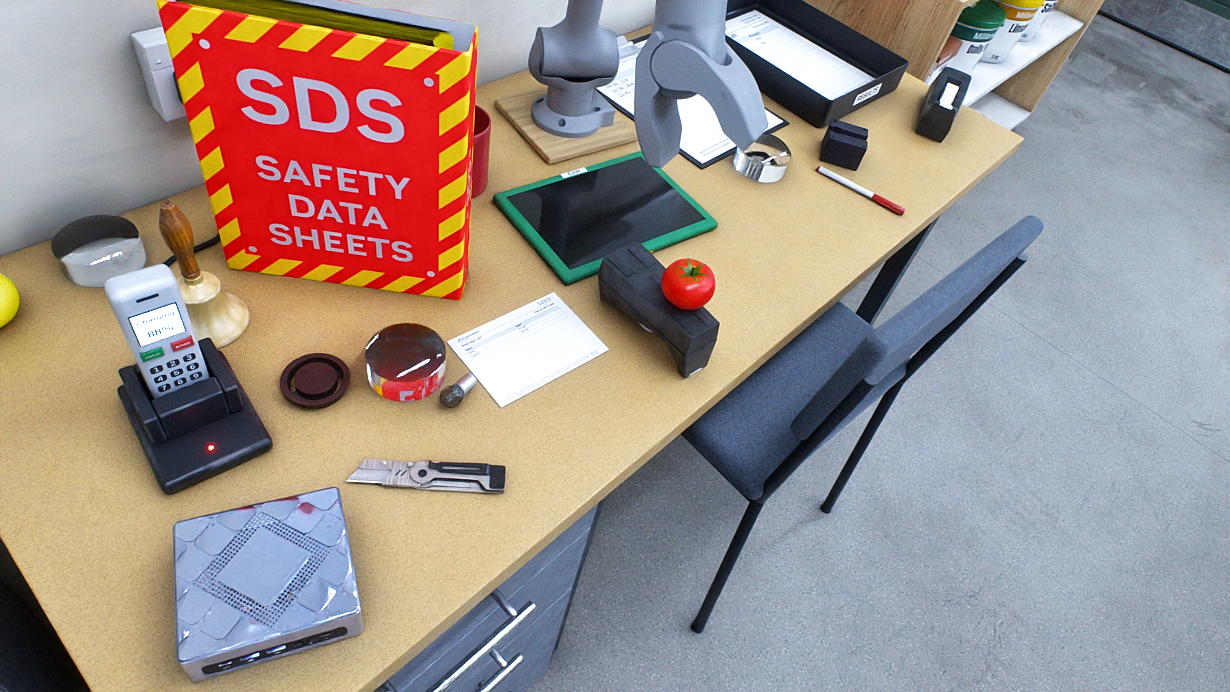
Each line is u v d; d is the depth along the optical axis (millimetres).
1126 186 2810
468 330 868
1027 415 1962
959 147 1320
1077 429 1959
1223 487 1913
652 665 1390
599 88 1242
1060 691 1490
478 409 800
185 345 668
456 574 681
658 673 1382
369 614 646
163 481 672
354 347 825
